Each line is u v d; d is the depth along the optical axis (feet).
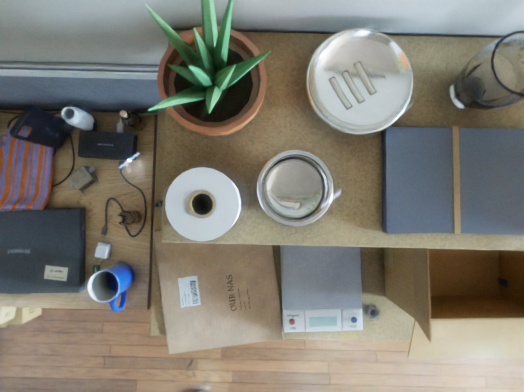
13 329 5.084
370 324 2.503
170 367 5.062
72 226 2.570
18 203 2.579
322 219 1.324
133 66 1.748
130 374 5.058
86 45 1.546
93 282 2.397
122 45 1.536
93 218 2.665
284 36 1.354
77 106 2.605
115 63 1.747
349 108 1.306
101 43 1.522
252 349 5.073
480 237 1.322
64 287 2.551
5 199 2.614
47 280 2.553
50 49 1.598
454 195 1.291
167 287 2.493
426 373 5.060
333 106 1.298
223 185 1.129
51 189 2.674
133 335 5.081
